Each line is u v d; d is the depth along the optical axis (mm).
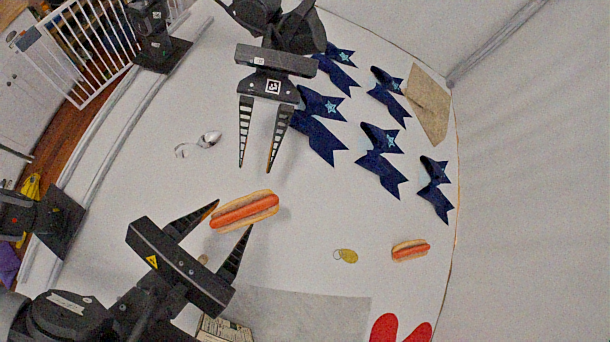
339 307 378
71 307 105
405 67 665
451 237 446
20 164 1095
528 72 294
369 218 456
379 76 613
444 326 325
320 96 537
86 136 451
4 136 911
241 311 368
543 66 239
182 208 436
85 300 124
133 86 534
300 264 412
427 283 398
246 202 350
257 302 377
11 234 230
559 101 192
